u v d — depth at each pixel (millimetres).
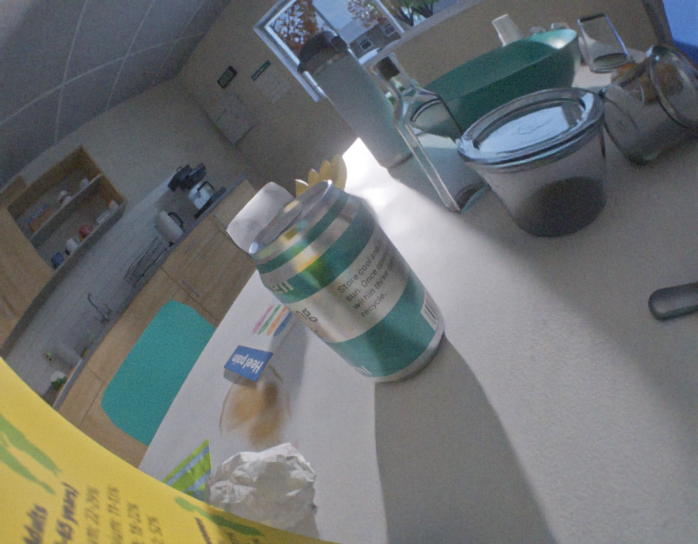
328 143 2902
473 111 267
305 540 72
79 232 1588
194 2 1578
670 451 60
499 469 110
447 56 1995
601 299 131
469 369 161
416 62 2110
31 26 500
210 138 2945
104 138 1988
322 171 586
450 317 199
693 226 103
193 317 818
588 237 162
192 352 787
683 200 116
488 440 124
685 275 96
